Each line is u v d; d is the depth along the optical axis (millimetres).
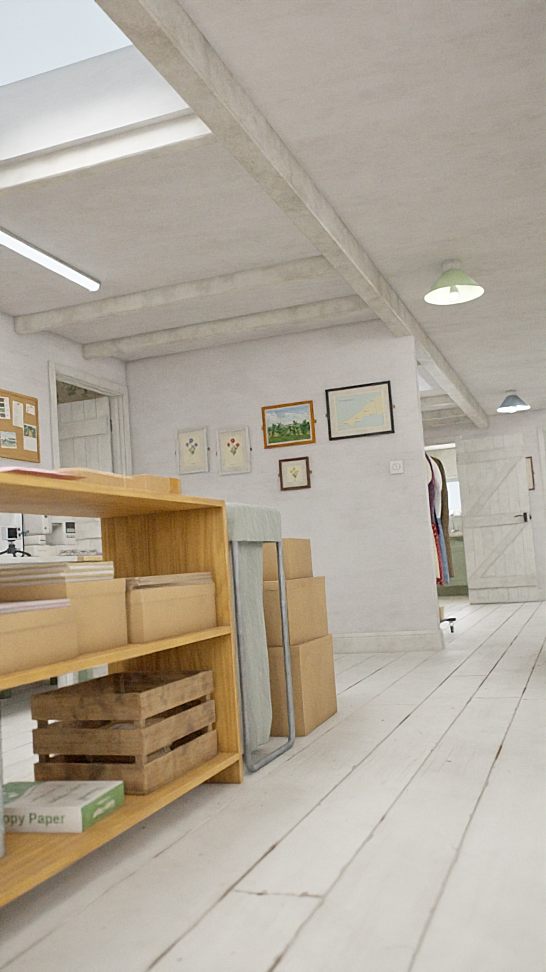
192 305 5165
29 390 5227
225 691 2429
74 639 1752
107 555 2595
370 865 1689
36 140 3187
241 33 2576
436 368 6703
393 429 5620
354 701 3678
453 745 2698
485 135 3313
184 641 2152
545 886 1522
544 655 4797
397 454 5620
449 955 1286
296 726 3010
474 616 8102
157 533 2540
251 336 5948
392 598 5569
